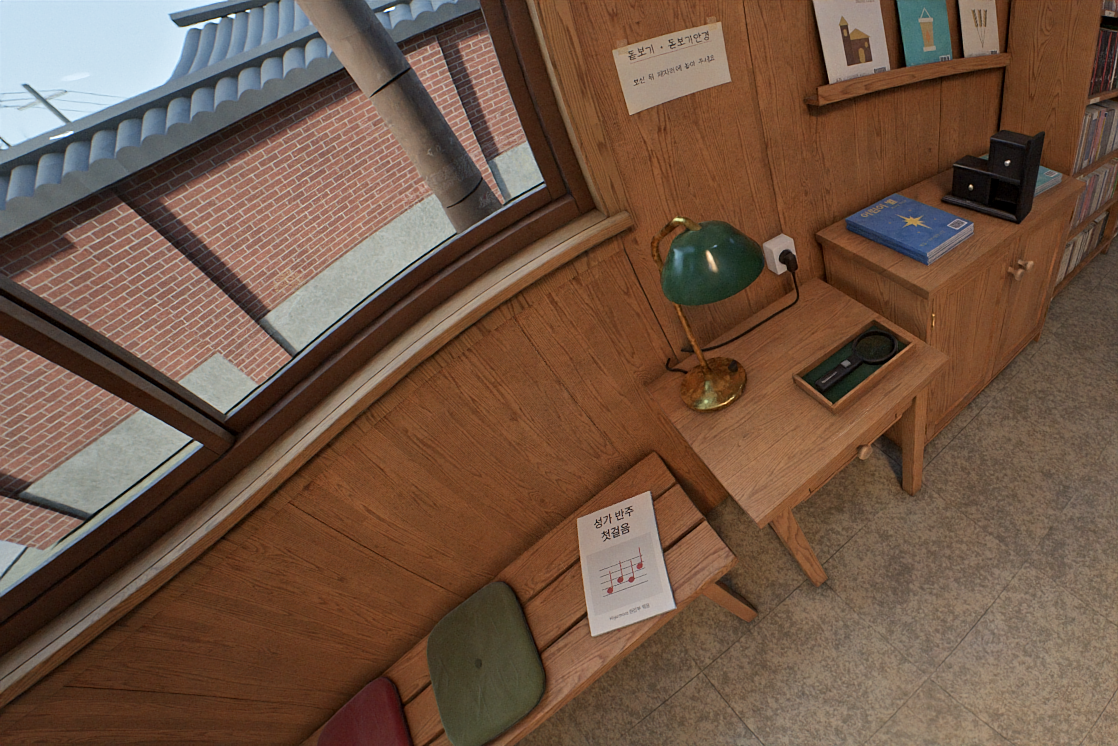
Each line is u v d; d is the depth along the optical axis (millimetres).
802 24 734
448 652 587
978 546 1276
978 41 1069
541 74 501
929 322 1013
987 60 1113
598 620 722
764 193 921
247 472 287
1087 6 950
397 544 542
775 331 1017
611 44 511
